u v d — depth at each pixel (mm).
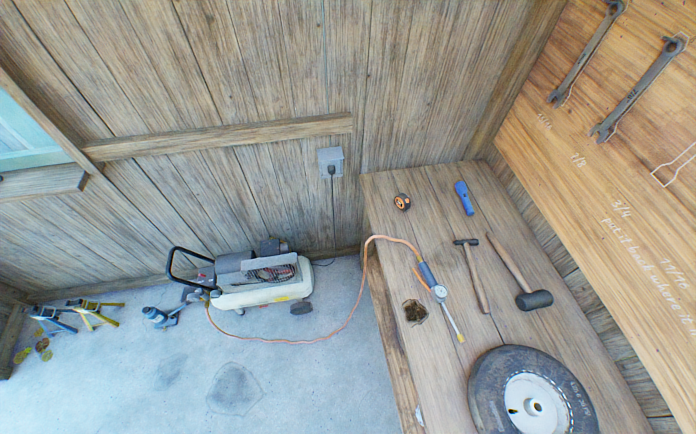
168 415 1591
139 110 1016
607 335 913
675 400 722
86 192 1281
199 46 882
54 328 1860
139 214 1453
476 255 1111
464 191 1244
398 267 1086
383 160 1415
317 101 1097
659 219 715
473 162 1393
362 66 1014
